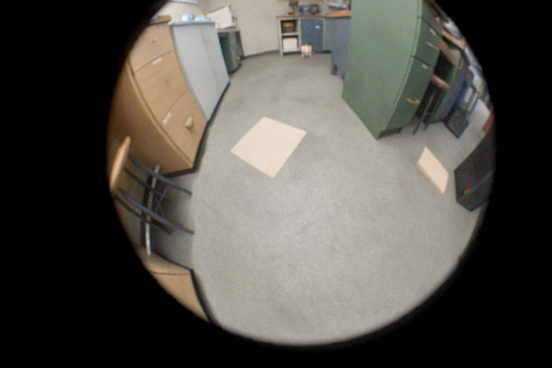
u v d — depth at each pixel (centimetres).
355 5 41.6
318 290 28.5
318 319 17.1
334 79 133.8
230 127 86.8
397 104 50.6
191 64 53.8
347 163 65.6
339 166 64.7
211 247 37.6
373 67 57.4
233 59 156.9
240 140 78.0
